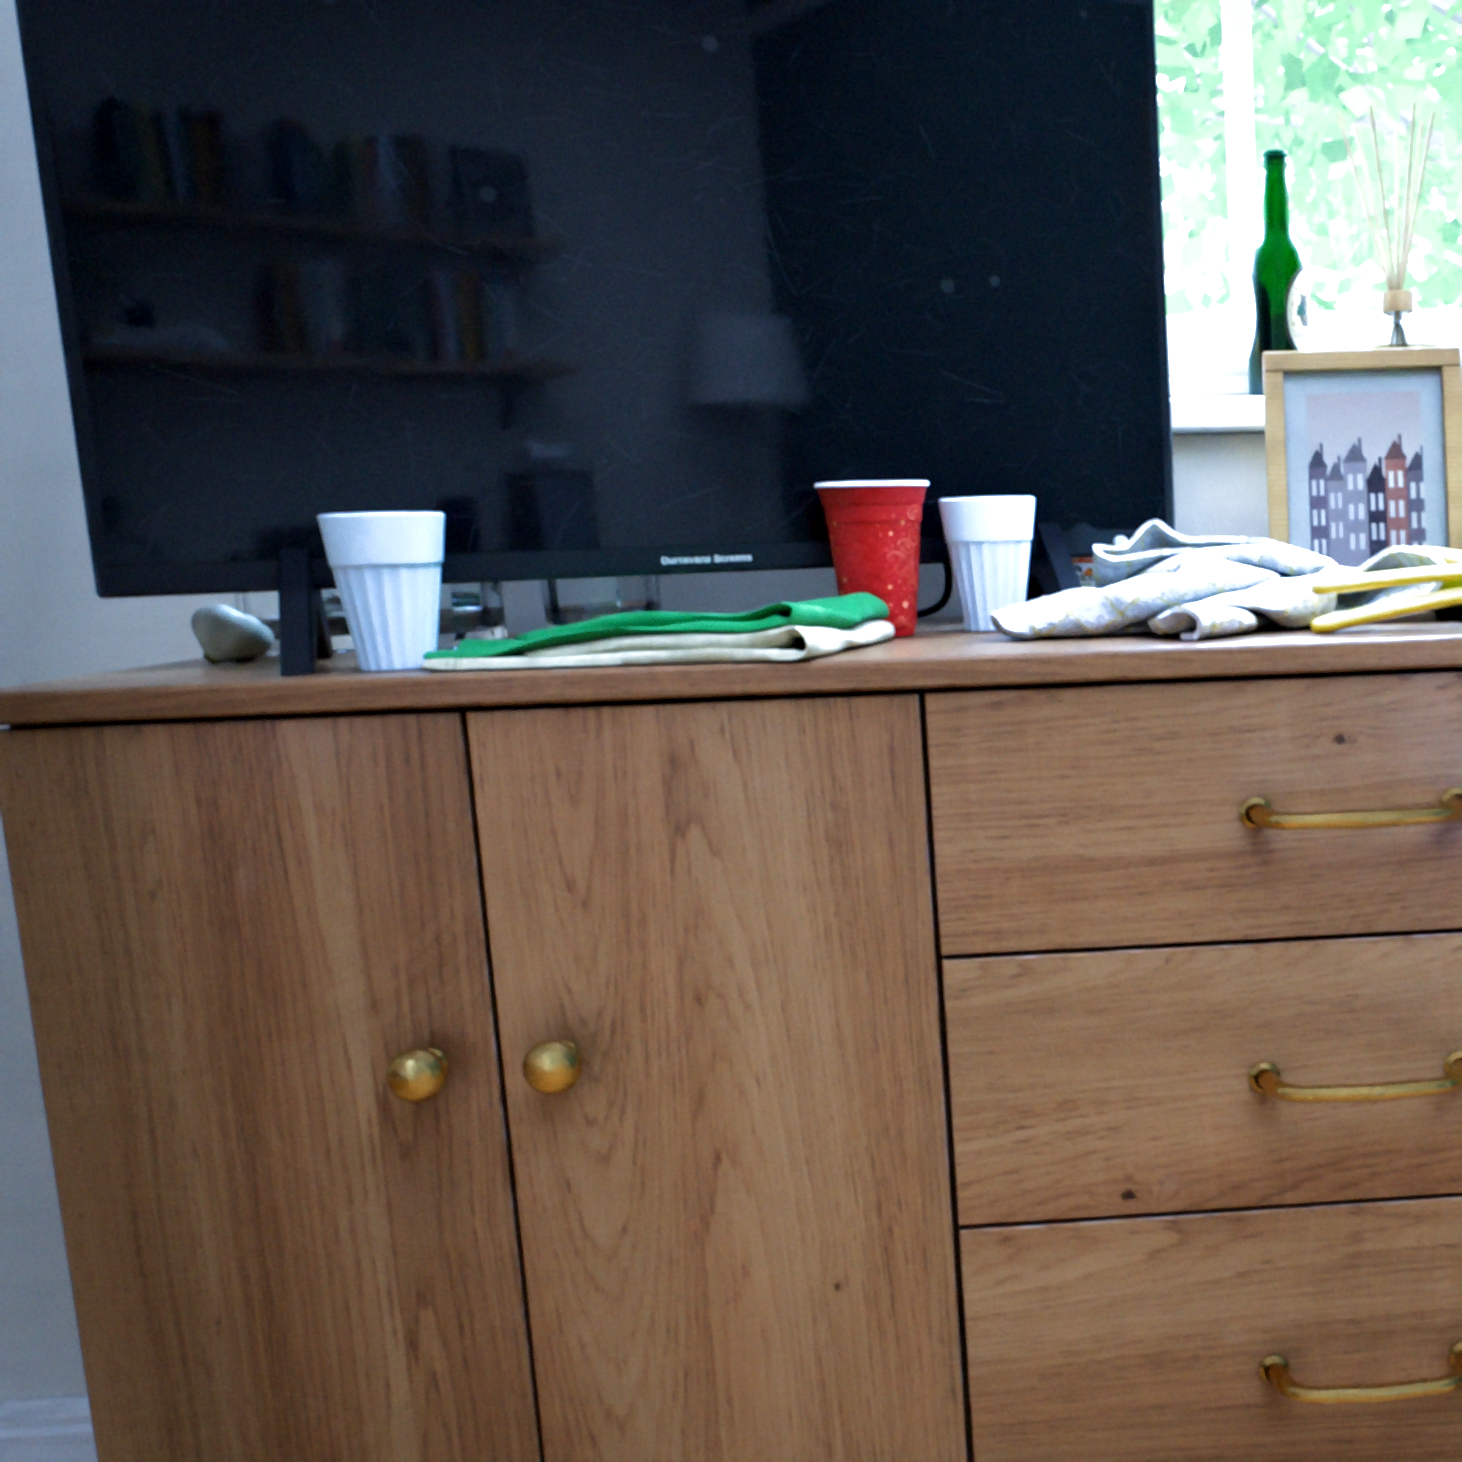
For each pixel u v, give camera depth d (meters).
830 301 1.190
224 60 1.016
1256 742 1.031
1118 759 1.025
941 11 1.199
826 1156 1.046
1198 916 1.044
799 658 0.993
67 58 0.982
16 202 1.331
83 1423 1.473
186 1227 1.019
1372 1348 1.097
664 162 1.131
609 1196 1.038
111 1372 1.028
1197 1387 1.091
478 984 1.012
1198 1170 1.069
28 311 1.344
